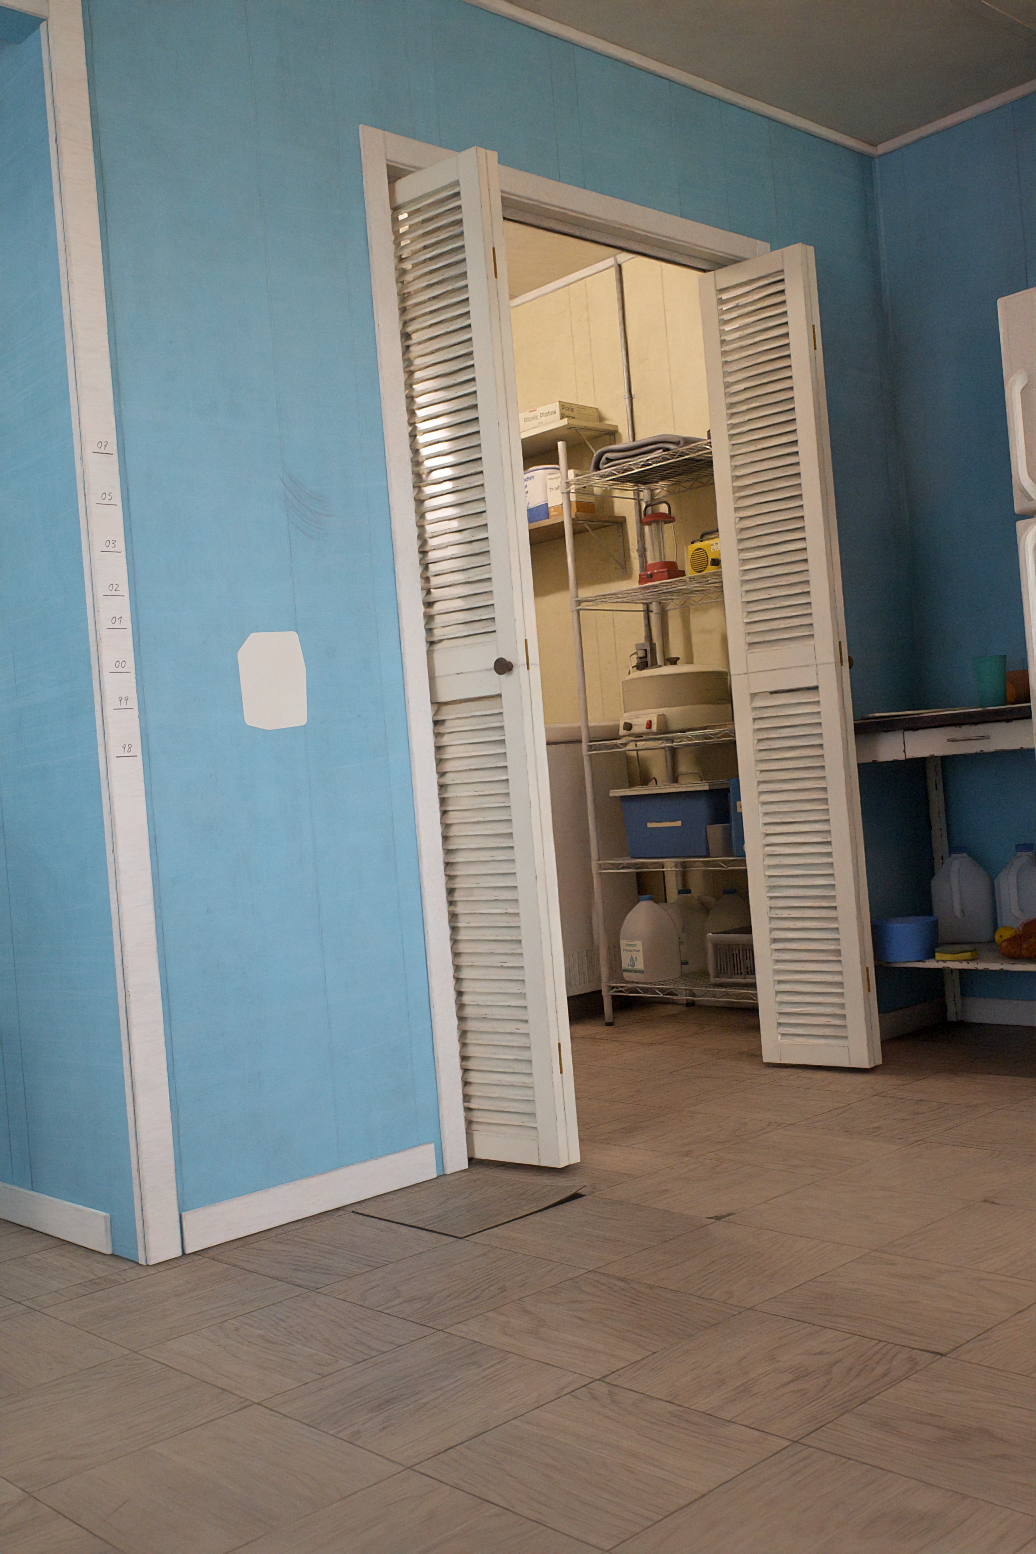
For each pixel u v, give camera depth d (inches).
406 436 120.95
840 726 144.27
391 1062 116.73
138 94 106.95
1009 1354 75.13
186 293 108.60
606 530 202.03
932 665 168.00
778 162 157.65
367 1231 105.49
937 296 165.15
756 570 149.99
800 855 148.29
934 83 154.50
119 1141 103.65
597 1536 60.44
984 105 159.26
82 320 102.43
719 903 183.44
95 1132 106.06
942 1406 69.80
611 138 140.35
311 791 113.25
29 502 108.10
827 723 145.09
